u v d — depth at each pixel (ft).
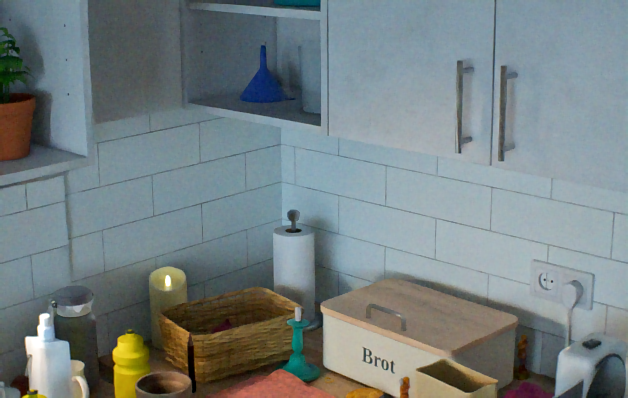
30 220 7.544
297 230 8.737
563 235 7.442
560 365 6.570
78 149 6.675
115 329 8.284
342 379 7.782
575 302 7.344
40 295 7.703
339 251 9.005
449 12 6.479
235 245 9.070
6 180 6.234
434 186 8.177
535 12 6.058
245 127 8.934
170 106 8.333
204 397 7.527
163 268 8.454
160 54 8.180
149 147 8.243
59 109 6.747
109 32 7.809
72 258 7.888
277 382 7.612
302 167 9.136
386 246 8.627
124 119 8.030
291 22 8.784
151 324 8.381
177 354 7.923
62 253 7.785
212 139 8.693
